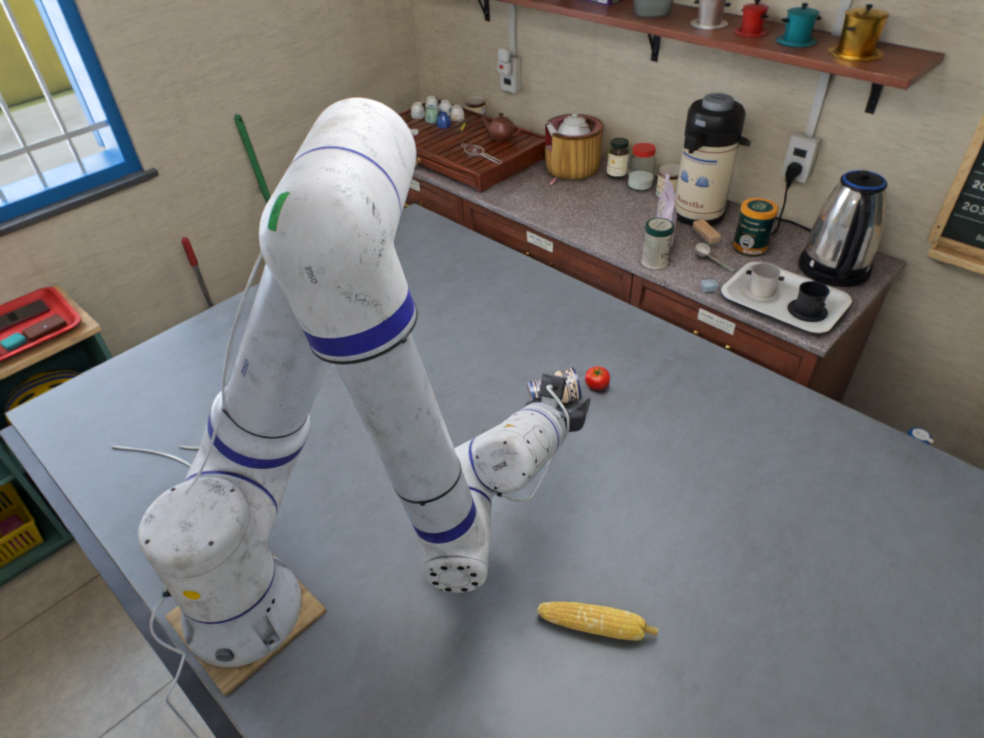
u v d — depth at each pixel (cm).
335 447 151.1
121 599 126.2
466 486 99.6
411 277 198.3
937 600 119.1
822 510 133.7
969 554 125.4
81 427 159.0
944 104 164.9
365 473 145.3
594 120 230.3
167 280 249.9
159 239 240.9
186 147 233.4
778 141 197.7
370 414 83.6
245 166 252.1
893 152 178.1
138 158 225.7
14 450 154.9
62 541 228.4
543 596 122.8
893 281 195.2
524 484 107.3
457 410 157.9
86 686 197.4
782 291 180.4
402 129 84.0
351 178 69.9
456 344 175.3
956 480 137.7
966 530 129.1
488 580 125.6
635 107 225.1
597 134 223.0
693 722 106.1
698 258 193.9
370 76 273.8
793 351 171.0
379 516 137.0
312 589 125.7
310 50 250.4
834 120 184.2
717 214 204.6
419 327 181.1
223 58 229.2
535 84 249.3
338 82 264.6
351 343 73.8
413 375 82.2
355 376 79.3
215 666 114.5
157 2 207.6
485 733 106.2
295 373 97.4
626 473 142.4
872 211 169.2
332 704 110.4
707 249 194.5
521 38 243.1
